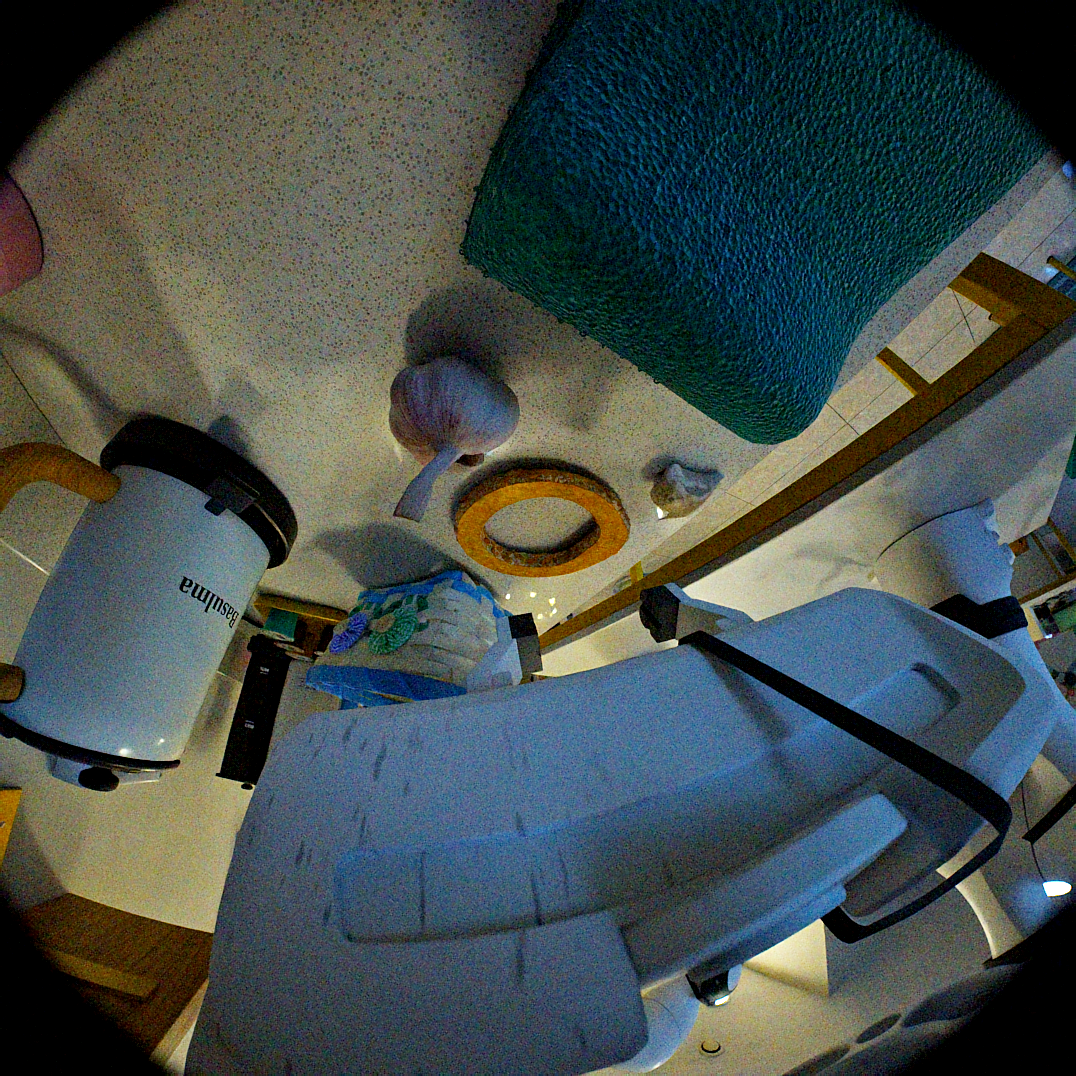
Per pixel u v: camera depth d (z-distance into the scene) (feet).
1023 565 5.542
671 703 0.232
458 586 0.907
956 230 0.185
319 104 0.190
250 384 0.463
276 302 0.362
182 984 0.333
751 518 1.085
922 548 0.890
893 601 0.273
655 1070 2.510
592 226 0.231
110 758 0.303
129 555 0.406
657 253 0.240
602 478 0.671
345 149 0.231
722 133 0.183
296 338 0.410
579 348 0.449
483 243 0.280
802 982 3.591
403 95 0.198
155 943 0.410
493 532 0.829
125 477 0.440
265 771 0.190
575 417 0.550
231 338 0.391
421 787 0.187
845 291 0.273
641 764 0.190
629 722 0.222
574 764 0.197
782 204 0.222
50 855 0.374
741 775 0.175
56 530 0.504
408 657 0.743
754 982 4.154
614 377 0.486
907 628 0.238
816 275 0.263
